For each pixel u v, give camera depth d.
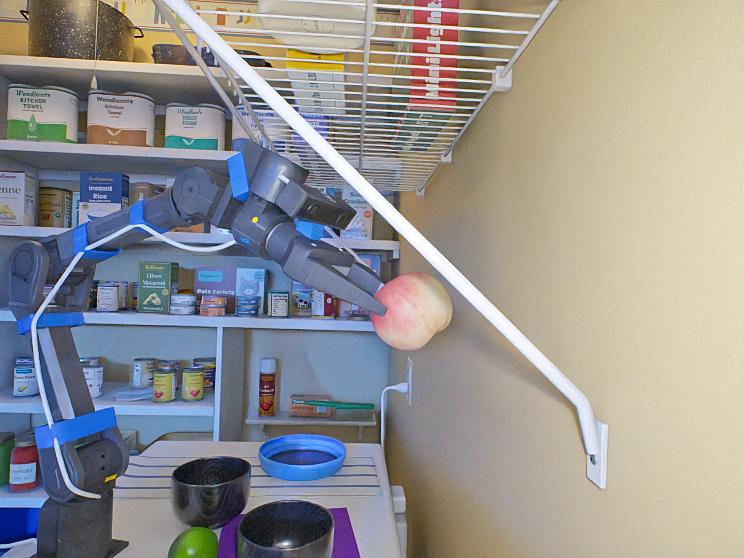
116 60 1.717
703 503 0.208
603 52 0.307
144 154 1.600
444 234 0.835
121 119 1.687
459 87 0.751
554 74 0.384
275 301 1.646
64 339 0.655
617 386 0.278
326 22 0.411
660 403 0.239
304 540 0.639
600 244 0.303
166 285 1.705
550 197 0.384
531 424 0.407
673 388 0.230
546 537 0.369
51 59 1.584
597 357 0.302
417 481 1.055
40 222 1.807
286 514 0.643
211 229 1.659
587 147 0.324
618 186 0.284
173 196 0.555
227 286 1.826
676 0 0.237
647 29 0.261
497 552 0.486
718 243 0.204
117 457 0.646
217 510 0.688
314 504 0.637
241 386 1.926
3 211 1.622
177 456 0.999
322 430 1.992
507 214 0.491
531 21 0.440
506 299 0.485
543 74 0.407
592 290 0.311
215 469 0.795
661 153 0.245
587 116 0.326
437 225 0.910
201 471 0.785
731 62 0.201
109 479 0.640
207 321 1.609
